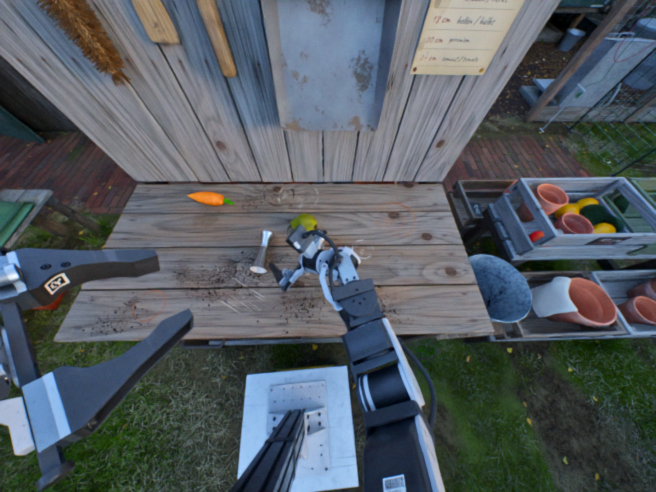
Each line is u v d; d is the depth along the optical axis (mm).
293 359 1205
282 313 555
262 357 1200
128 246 637
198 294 574
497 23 410
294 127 519
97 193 1743
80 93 501
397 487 179
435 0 381
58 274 170
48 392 128
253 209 712
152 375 1153
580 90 1949
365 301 351
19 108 1896
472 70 477
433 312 564
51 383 131
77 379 136
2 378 123
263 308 560
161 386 1133
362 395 305
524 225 920
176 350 1212
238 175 734
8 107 1887
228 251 636
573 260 1502
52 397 127
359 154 669
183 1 377
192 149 640
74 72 465
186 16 393
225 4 381
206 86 494
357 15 375
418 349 1243
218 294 575
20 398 127
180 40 423
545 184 838
